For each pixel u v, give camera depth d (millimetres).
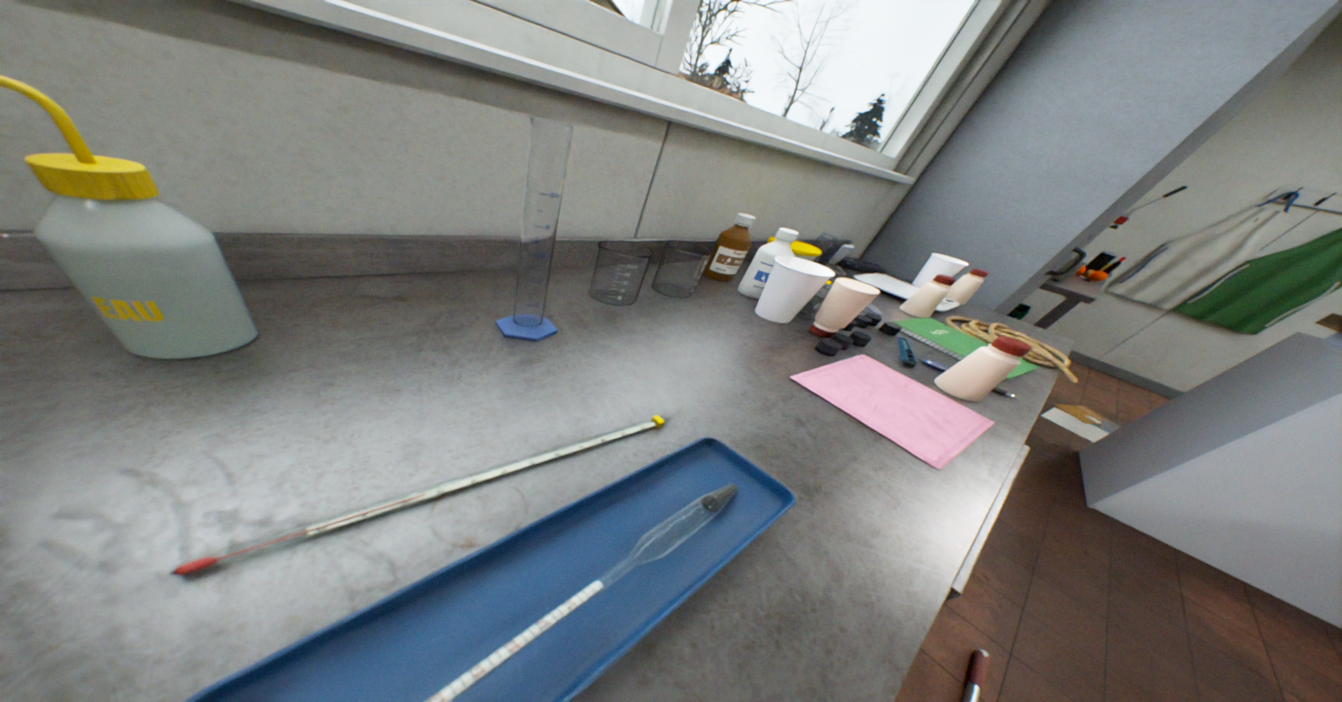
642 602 221
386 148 418
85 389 265
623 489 284
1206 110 862
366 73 370
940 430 457
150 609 176
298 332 364
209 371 301
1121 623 1233
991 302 1213
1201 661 1178
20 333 294
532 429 322
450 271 544
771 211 909
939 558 297
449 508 248
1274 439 1345
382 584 204
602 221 650
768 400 437
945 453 418
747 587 245
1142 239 3121
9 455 219
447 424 307
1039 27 986
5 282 325
